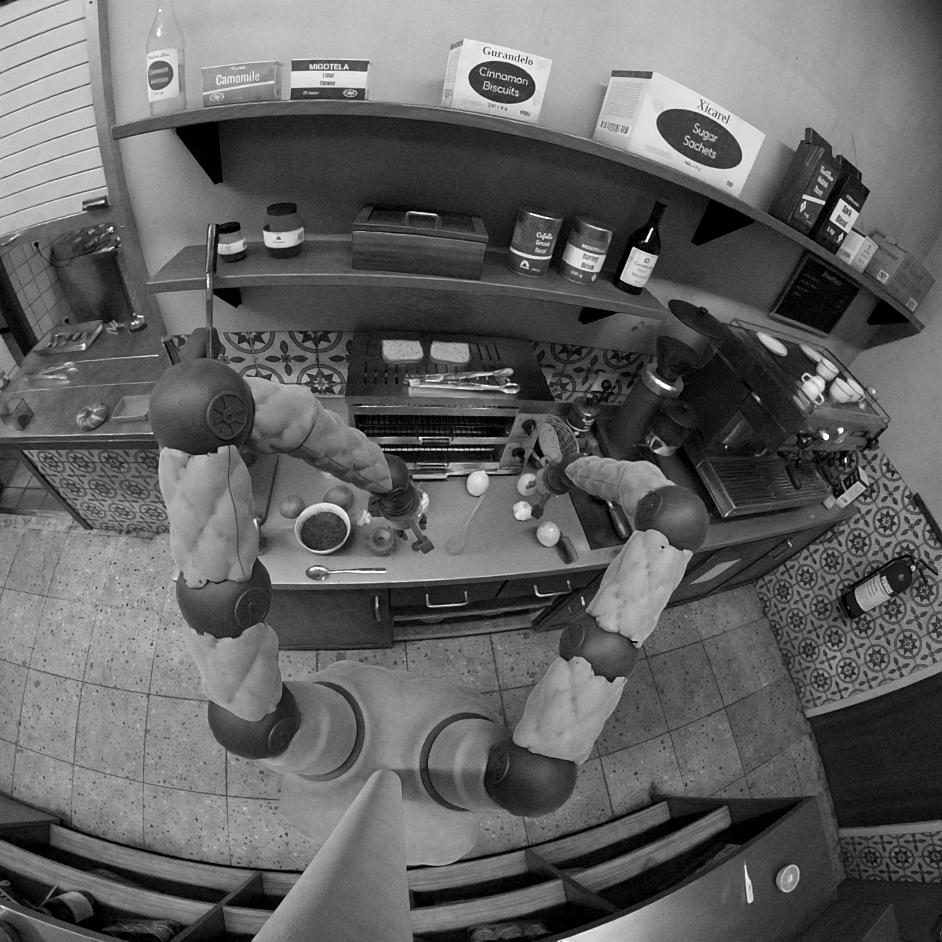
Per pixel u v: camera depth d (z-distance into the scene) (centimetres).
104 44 30.2
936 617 92.0
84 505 138.7
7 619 105.0
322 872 9.1
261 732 33.4
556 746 36.3
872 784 94.7
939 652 86.0
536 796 33.7
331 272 69.8
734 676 167.2
